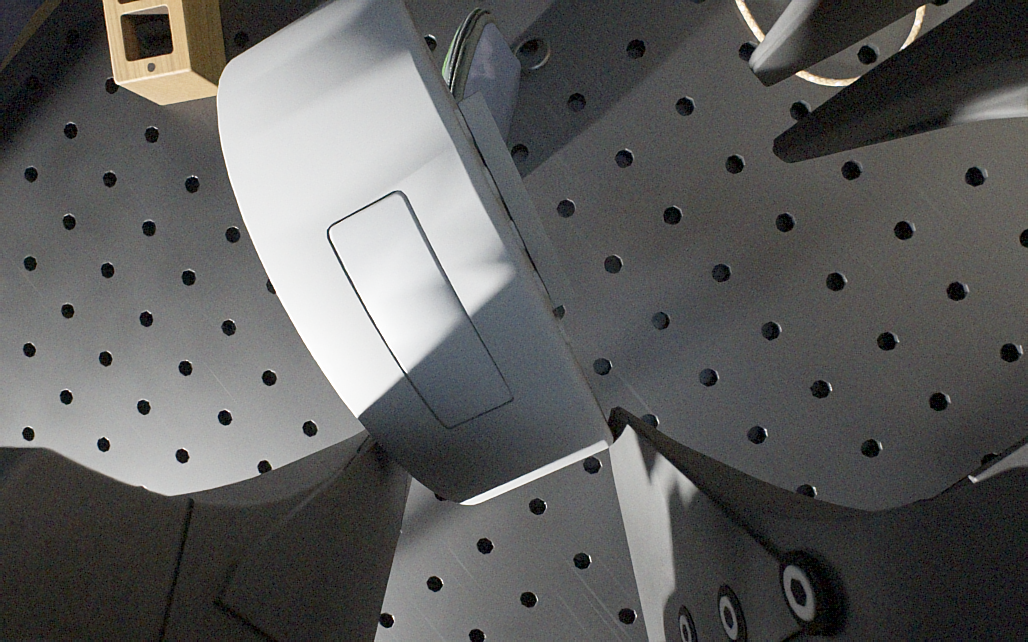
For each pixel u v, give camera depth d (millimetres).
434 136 84
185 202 368
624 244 327
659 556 101
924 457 311
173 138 366
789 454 322
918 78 63
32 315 393
